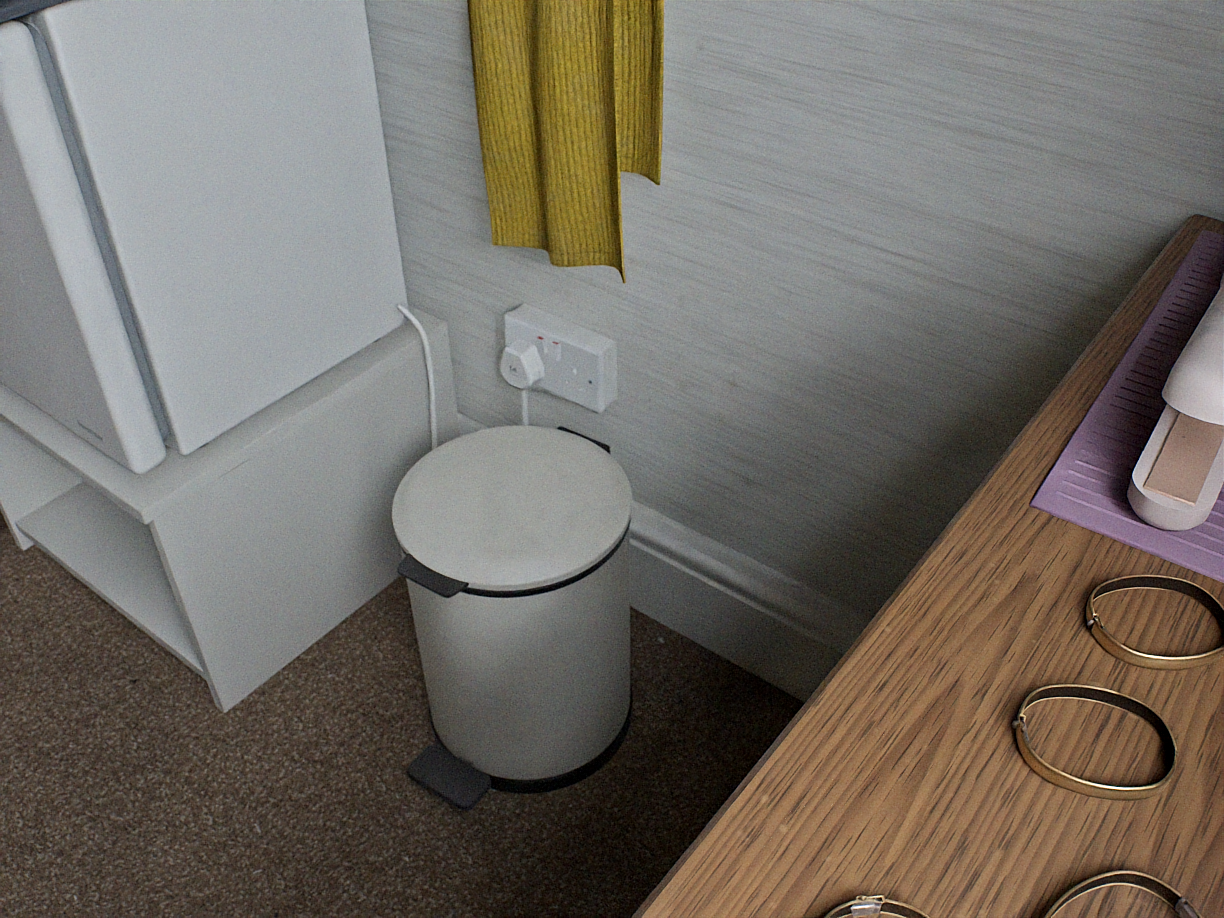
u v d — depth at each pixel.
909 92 0.925
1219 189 0.811
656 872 1.225
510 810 1.289
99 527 1.593
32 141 0.949
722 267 1.151
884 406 1.112
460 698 1.226
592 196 1.076
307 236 1.234
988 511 0.556
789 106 1.004
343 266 1.294
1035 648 0.487
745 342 1.184
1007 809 0.425
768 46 0.986
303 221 1.221
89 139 0.989
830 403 1.154
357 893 1.210
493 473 1.172
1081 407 0.621
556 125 1.032
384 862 1.239
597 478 1.177
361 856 1.245
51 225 0.996
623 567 1.189
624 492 1.177
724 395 1.244
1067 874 0.404
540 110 1.038
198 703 1.414
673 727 1.376
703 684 1.427
